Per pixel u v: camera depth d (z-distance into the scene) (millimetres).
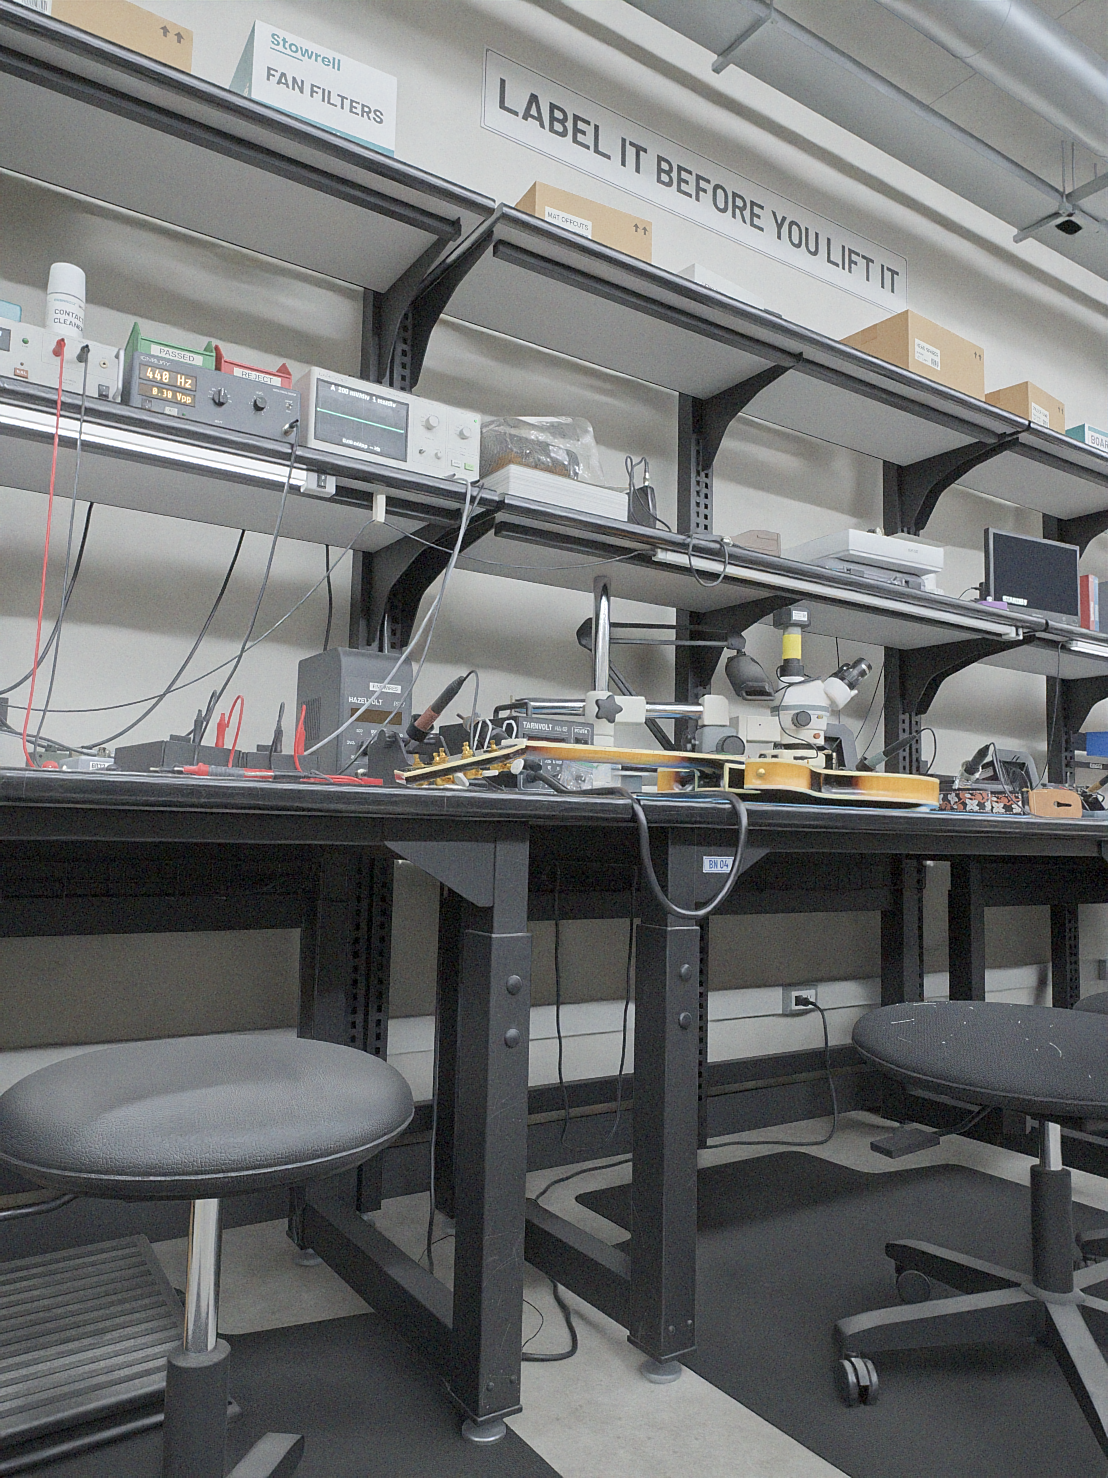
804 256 2902
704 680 2390
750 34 2498
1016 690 3340
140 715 1847
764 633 2725
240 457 1456
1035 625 2481
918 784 1655
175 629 1890
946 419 2496
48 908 1552
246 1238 1831
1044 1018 1436
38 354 1349
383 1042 1915
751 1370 1413
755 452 2749
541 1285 1669
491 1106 1246
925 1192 2149
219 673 1929
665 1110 1392
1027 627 2480
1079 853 2005
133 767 1242
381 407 1672
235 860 1701
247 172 1646
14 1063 1683
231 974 1906
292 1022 1963
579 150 2479
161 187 1690
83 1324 1300
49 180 1679
